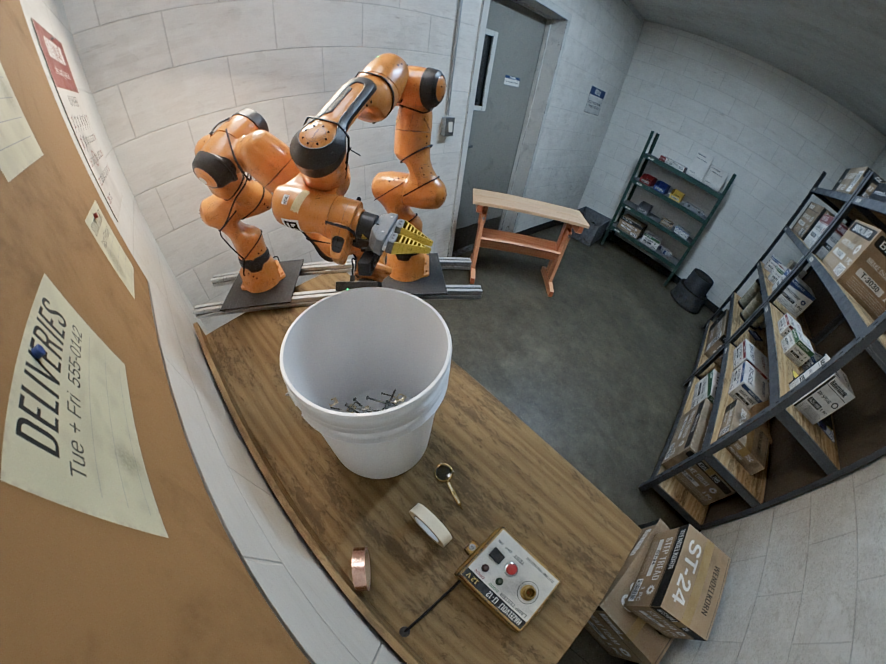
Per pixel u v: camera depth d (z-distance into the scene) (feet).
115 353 0.655
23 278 0.284
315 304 1.772
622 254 10.846
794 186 5.008
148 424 0.685
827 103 2.796
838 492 1.961
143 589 0.312
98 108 1.297
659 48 5.301
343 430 1.503
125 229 1.474
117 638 0.203
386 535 2.125
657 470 4.908
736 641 2.050
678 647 2.760
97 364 0.518
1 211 0.211
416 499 2.311
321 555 1.784
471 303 7.553
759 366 4.412
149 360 0.940
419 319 1.999
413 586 1.936
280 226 4.177
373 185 2.710
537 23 4.185
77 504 0.271
